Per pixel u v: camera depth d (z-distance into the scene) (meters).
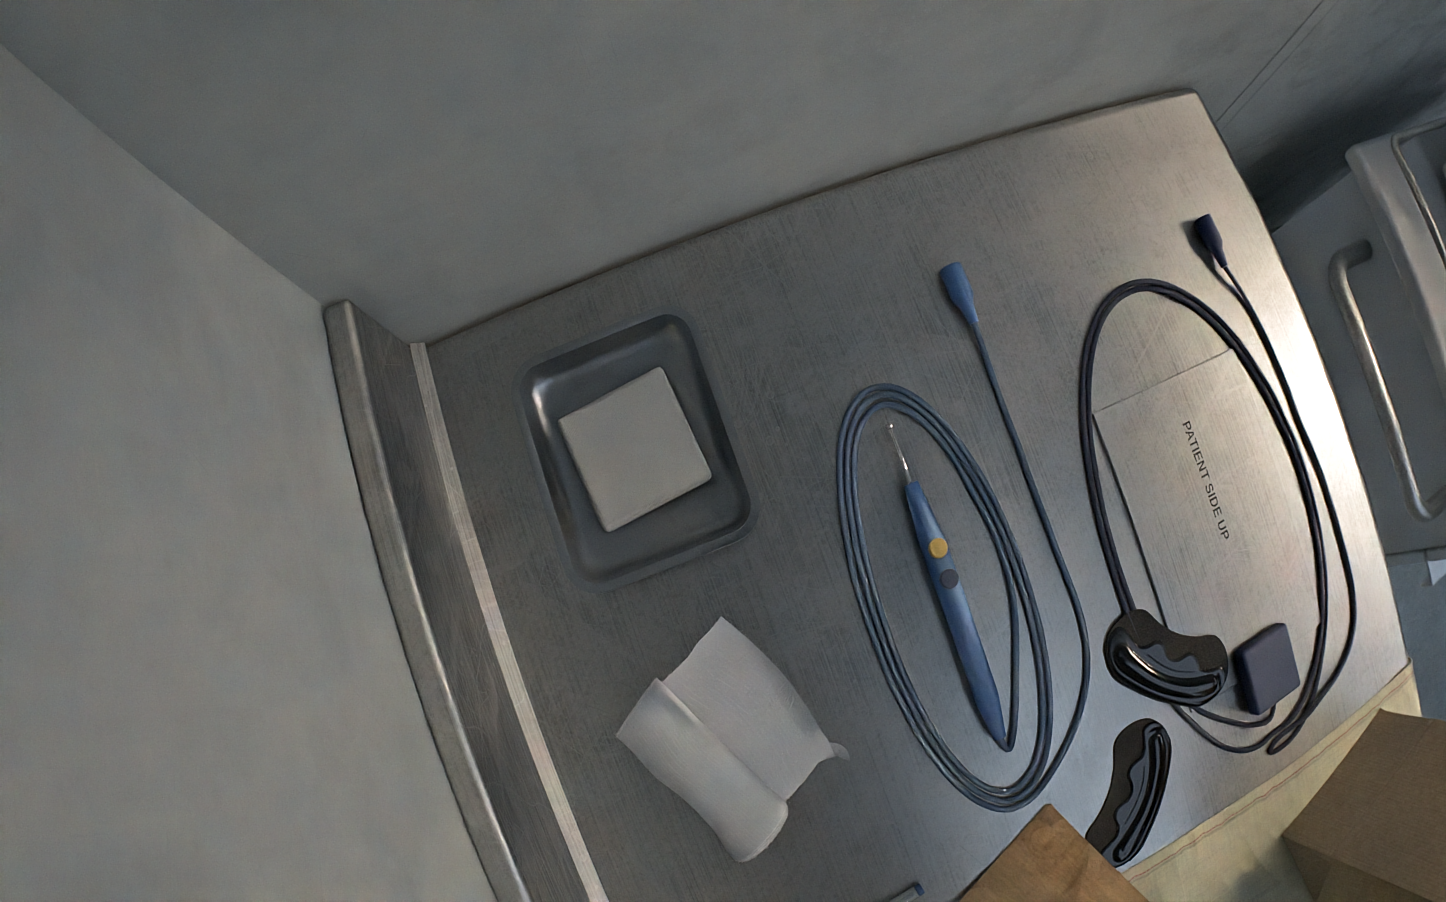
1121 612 0.470
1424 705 1.314
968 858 0.444
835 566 0.476
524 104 0.328
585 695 0.462
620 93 0.349
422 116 0.304
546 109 0.338
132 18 0.176
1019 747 0.456
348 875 0.237
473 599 0.453
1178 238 0.514
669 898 0.440
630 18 0.302
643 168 0.422
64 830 0.118
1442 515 0.670
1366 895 0.365
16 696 0.119
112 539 0.179
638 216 0.471
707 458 0.484
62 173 0.181
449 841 0.331
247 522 0.264
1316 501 0.482
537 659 0.465
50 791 0.119
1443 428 0.643
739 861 0.413
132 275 0.220
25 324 0.156
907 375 0.495
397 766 0.314
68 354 0.175
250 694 0.227
